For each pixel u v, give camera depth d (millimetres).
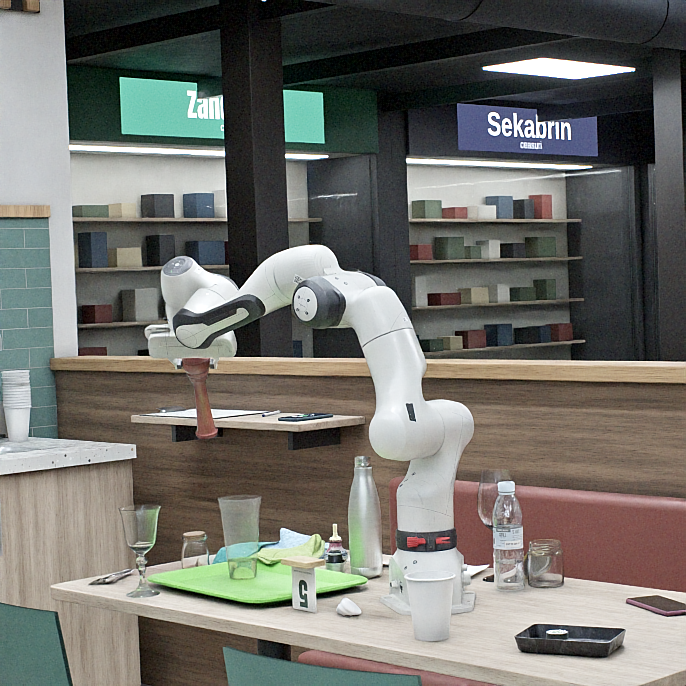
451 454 3210
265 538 4812
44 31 5503
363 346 3252
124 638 4978
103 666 4923
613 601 3146
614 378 3875
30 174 5464
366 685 2396
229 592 3359
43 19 5500
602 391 3926
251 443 4835
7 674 3068
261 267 3446
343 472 4567
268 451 4783
